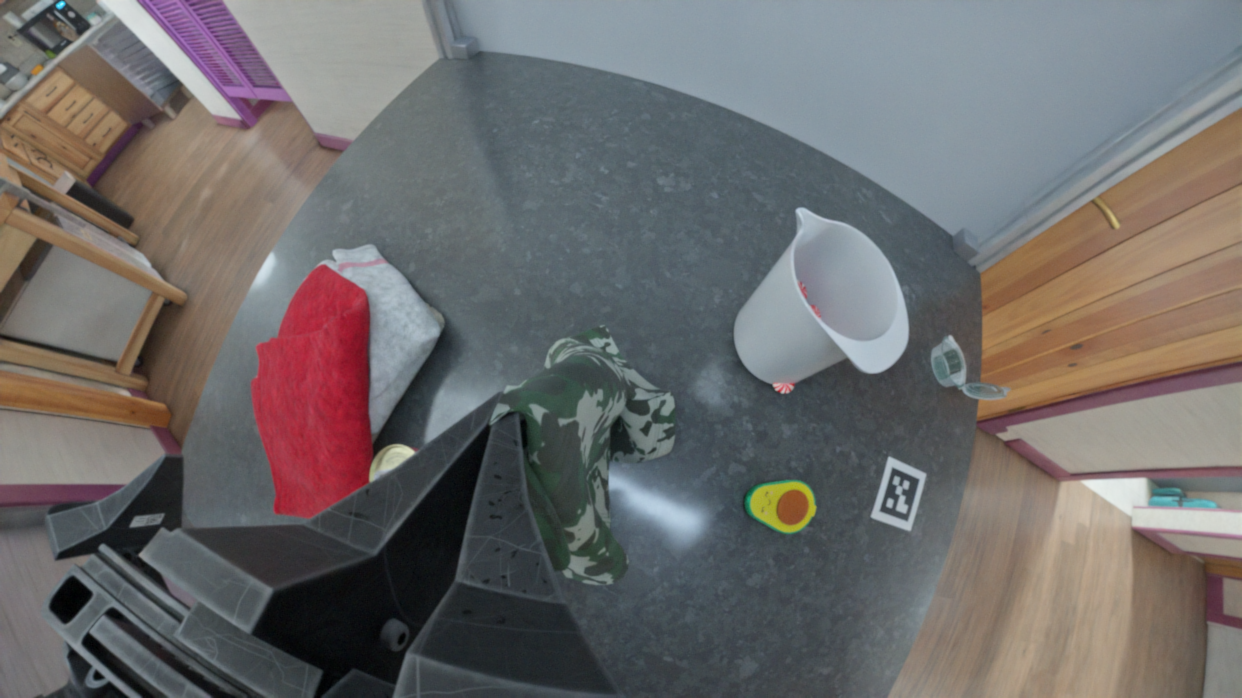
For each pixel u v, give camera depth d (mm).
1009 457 1140
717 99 535
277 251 449
